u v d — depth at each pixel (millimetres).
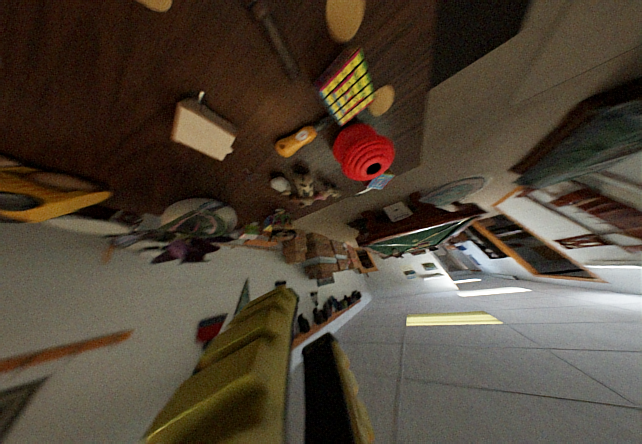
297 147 268
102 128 211
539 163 1460
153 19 139
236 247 1709
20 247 734
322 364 67
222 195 391
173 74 174
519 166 1656
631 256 1629
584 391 787
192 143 219
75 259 839
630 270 1705
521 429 673
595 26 676
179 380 908
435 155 1324
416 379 1074
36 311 688
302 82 200
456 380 1005
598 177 1508
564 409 722
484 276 5143
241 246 1712
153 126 219
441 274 3981
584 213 1779
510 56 732
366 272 4437
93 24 136
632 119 893
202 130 205
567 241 2132
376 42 177
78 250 862
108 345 777
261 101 213
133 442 709
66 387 656
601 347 1066
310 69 190
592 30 688
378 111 251
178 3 134
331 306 2521
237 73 182
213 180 337
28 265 727
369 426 51
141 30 143
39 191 221
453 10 238
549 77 853
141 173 289
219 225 284
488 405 804
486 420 734
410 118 276
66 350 689
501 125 1130
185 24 144
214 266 1411
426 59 200
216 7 139
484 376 996
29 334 652
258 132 253
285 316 55
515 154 1515
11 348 613
